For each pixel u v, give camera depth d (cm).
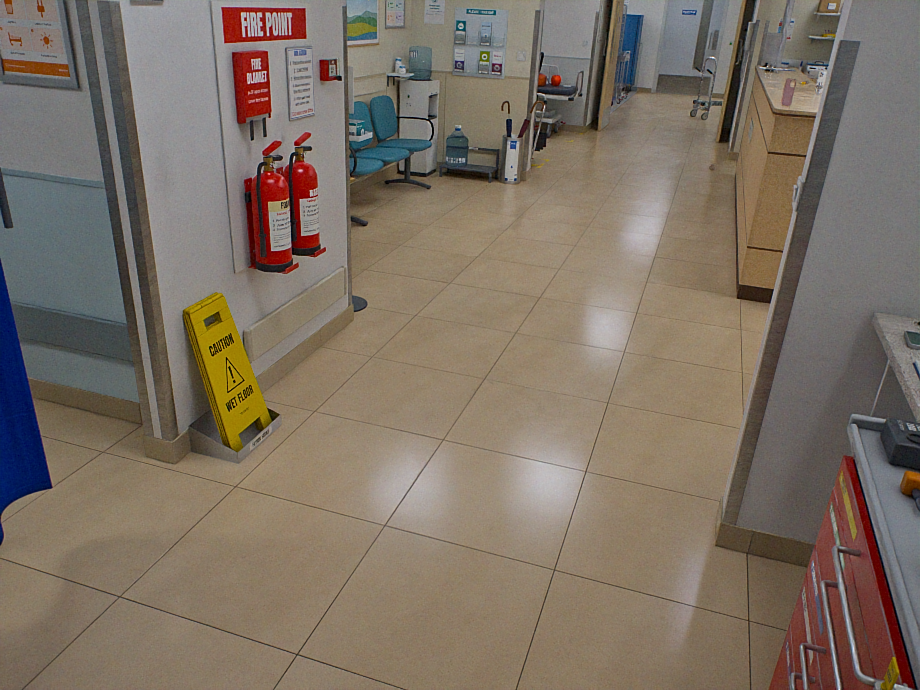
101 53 223.2
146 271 251.0
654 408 340.7
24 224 286.4
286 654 204.8
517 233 590.3
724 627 221.0
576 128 1076.3
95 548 239.8
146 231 247.0
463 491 276.5
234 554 240.2
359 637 211.4
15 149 273.2
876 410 215.4
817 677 132.9
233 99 277.3
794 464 234.2
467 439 309.5
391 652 207.0
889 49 183.5
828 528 144.5
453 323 420.0
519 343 399.3
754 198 475.2
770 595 234.1
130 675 196.3
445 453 299.2
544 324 424.6
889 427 134.2
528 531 257.2
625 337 412.9
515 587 232.2
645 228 620.8
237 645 206.9
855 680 112.1
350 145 622.0
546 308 447.1
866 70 186.7
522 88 730.0
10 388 217.2
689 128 1166.6
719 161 917.6
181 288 269.9
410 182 715.8
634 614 224.1
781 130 430.2
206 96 264.2
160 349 264.5
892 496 121.9
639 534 258.4
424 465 290.8
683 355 394.7
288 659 203.3
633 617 223.0
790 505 240.2
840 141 194.8
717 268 532.0
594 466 295.4
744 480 241.8
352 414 323.8
